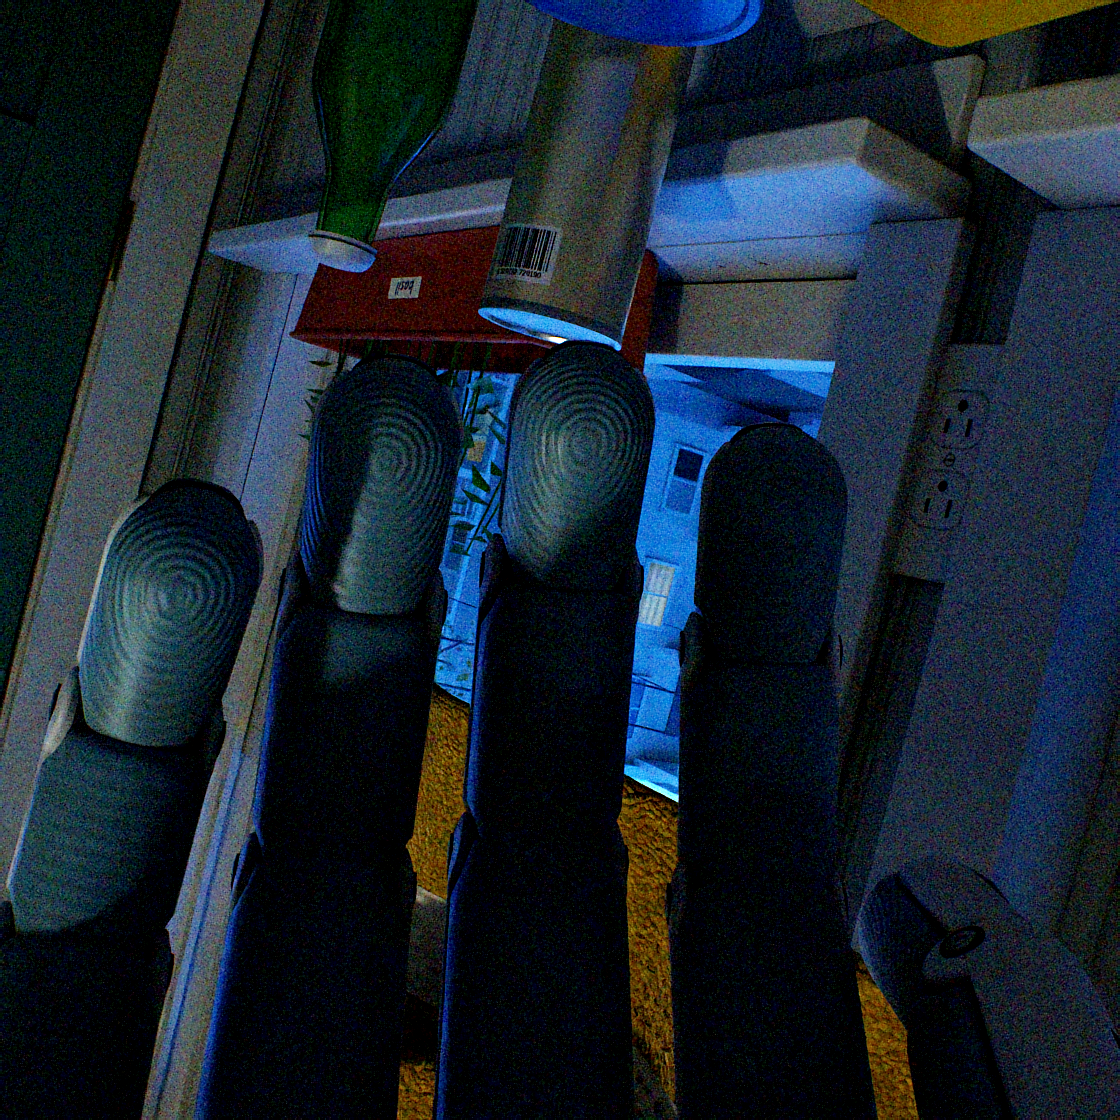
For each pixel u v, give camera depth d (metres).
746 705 0.120
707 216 0.718
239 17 1.402
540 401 0.115
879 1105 0.224
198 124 1.395
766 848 0.118
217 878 1.360
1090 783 0.557
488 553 0.127
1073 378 0.537
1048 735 0.533
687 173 0.668
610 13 0.509
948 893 0.122
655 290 0.919
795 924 0.115
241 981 0.105
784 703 0.120
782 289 0.810
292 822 0.113
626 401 0.115
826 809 0.121
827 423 0.648
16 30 1.305
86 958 0.097
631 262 0.557
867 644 0.608
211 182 1.413
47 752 0.103
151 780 0.100
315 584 0.114
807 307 0.789
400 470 0.107
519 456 0.118
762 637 0.120
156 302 1.400
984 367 0.585
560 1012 0.108
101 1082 0.092
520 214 0.550
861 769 0.605
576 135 0.541
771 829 0.119
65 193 1.348
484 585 0.127
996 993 0.100
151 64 1.377
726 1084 0.105
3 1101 0.088
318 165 1.327
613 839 0.127
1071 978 0.102
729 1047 0.107
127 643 0.096
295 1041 0.100
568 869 0.118
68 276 1.363
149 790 0.100
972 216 0.616
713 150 0.654
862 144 0.571
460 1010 0.111
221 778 1.344
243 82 1.416
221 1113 0.097
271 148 1.458
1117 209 0.535
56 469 1.399
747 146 0.632
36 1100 0.088
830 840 0.122
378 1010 0.106
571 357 0.117
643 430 0.117
